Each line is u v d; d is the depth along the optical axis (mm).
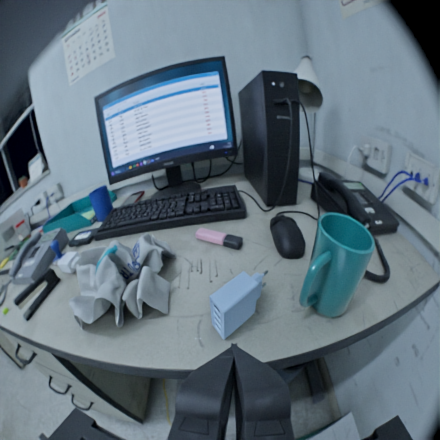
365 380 317
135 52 501
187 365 175
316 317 173
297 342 160
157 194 635
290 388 644
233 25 416
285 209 391
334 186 304
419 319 138
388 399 186
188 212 413
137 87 449
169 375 182
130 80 437
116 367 191
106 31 431
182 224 415
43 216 924
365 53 152
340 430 115
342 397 426
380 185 266
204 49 491
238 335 190
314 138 483
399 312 116
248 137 480
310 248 267
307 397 577
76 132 682
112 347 206
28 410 639
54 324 249
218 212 395
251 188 537
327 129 479
